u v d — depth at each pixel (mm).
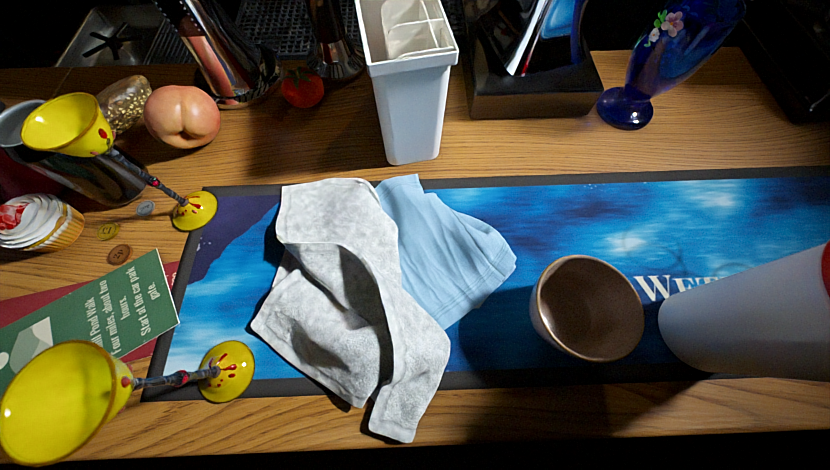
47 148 233
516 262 354
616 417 293
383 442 286
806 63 428
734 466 1134
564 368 308
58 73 490
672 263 352
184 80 481
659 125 439
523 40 379
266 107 457
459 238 339
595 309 313
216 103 446
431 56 268
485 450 1159
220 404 299
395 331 273
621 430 288
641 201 386
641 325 259
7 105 462
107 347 316
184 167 414
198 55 398
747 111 448
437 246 345
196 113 376
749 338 231
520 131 436
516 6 380
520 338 320
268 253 360
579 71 414
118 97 386
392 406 288
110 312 331
